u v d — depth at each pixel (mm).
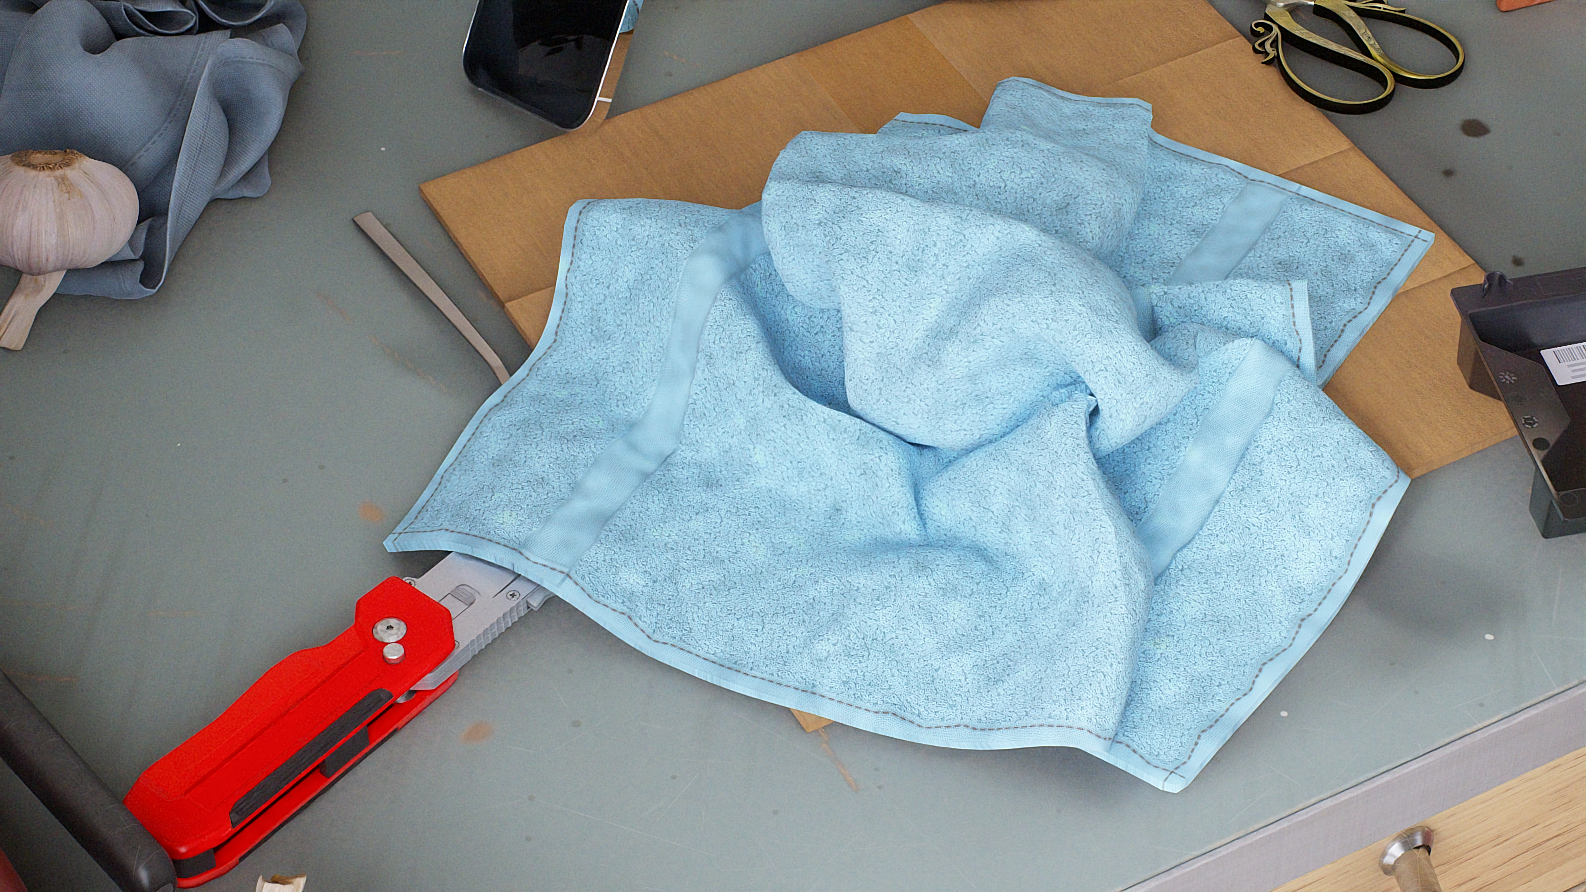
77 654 1097
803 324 1166
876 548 1105
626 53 1248
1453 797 1079
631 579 1098
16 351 1196
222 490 1147
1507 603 1103
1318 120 1265
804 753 1064
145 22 1258
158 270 1220
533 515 1110
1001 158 1177
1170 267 1204
